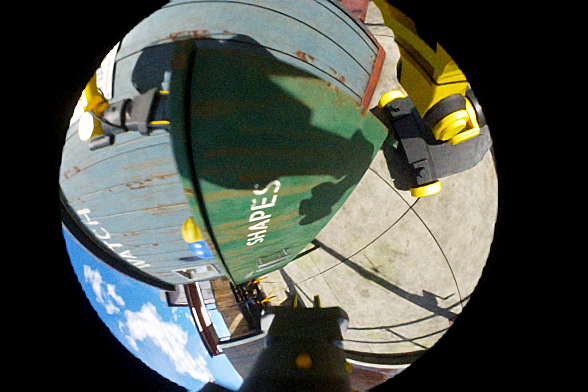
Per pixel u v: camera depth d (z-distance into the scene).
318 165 0.250
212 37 0.164
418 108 0.120
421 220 0.455
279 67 0.098
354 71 0.432
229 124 0.126
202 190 0.168
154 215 0.521
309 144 0.200
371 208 0.800
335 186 0.355
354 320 0.823
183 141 0.104
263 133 0.153
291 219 0.370
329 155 0.243
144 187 0.399
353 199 0.940
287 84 0.117
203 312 3.502
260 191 0.226
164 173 0.429
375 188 0.757
